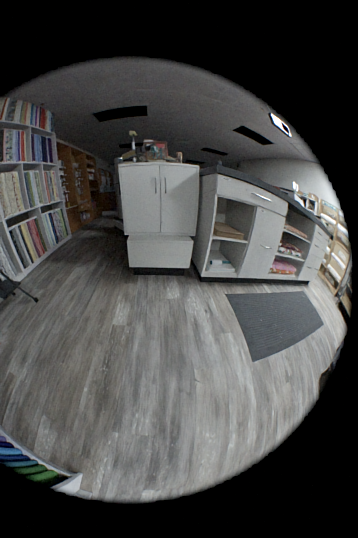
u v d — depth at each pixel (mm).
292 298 672
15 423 222
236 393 351
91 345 696
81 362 608
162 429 310
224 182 532
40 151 1089
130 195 913
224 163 4008
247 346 537
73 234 2666
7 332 730
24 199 1219
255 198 517
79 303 981
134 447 245
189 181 770
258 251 731
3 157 591
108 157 4837
